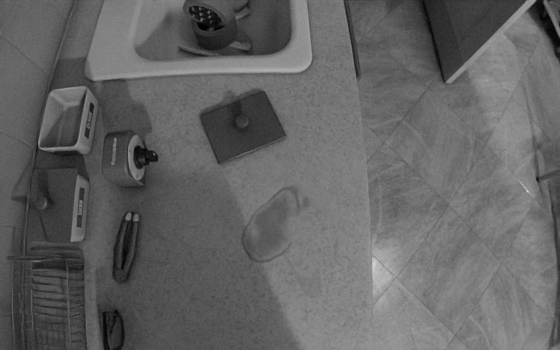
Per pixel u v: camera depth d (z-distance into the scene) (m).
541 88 1.525
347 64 0.513
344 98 0.498
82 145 0.439
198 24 0.633
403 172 1.384
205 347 0.411
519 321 1.220
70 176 0.409
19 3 0.382
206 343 0.413
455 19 1.323
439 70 1.516
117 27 0.519
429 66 1.520
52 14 0.478
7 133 0.400
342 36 0.526
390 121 1.440
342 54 0.517
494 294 1.255
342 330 0.418
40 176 0.408
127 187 0.461
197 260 0.439
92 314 0.417
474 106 1.473
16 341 0.384
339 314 0.424
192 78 0.503
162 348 0.409
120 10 0.528
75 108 0.487
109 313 0.385
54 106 0.459
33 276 0.418
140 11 0.536
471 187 1.372
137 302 0.423
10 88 0.396
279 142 0.479
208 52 0.657
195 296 0.428
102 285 0.427
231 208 0.456
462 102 1.476
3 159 0.392
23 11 0.396
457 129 1.440
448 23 1.385
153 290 0.428
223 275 0.435
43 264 0.431
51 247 0.438
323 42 0.522
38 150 0.473
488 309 1.239
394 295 1.262
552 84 1.539
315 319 0.422
